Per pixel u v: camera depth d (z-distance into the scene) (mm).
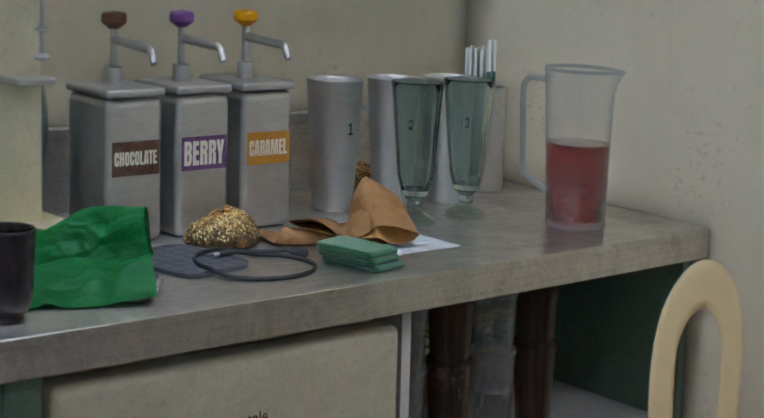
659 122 2683
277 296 2003
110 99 2232
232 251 2199
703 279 632
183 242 2302
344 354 2114
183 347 1905
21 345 1754
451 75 2768
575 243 2421
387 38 2928
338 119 2561
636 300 2711
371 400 2156
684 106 2637
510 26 2962
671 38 2651
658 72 2679
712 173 2597
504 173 2997
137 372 1903
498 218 2599
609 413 2685
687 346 2659
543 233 2489
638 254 2475
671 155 2666
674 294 620
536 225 2553
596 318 2789
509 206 2714
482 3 3020
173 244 2257
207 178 2350
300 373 2066
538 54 2907
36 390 1795
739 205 2555
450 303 2204
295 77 2792
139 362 1940
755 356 2544
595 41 2792
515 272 2287
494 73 2832
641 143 2719
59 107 2478
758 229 2527
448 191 2707
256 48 2728
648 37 2692
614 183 2774
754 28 2510
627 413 2689
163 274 2094
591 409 2704
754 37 2511
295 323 2020
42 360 1774
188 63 2636
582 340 2819
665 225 2602
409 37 2965
